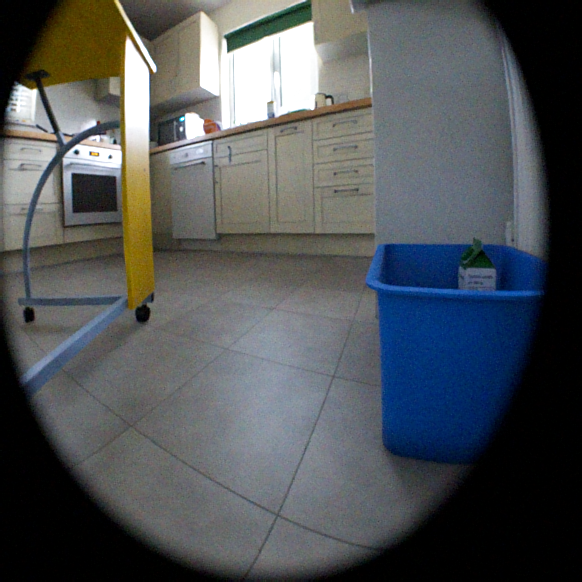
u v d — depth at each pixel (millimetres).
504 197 634
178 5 2834
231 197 2288
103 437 384
